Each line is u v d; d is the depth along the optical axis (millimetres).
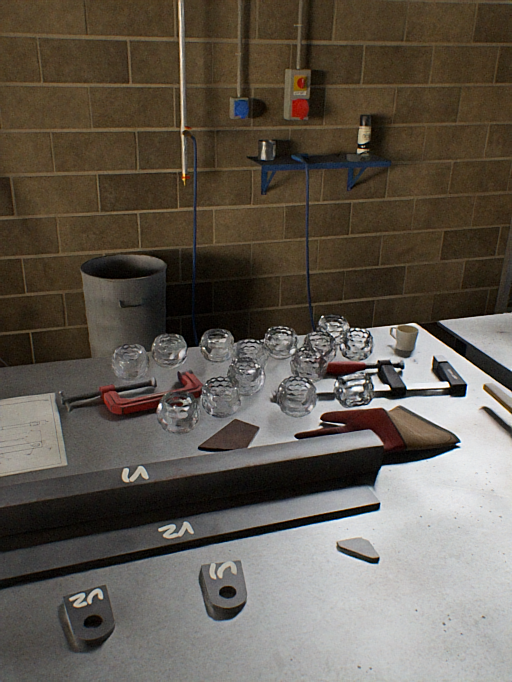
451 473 1264
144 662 871
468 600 978
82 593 961
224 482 1165
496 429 1412
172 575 1010
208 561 1038
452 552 1069
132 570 1018
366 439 1252
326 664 873
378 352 1752
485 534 1110
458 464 1292
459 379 1568
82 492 1094
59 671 857
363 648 897
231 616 941
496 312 4153
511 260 3998
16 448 1312
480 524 1132
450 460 1303
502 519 1146
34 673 855
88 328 3289
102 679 848
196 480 1146
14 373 1604
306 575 1015
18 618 933
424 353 1752
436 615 951
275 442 1348
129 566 1026
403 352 1755
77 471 1247
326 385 1577
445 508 1169
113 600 964
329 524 1123
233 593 980
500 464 1295
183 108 3218
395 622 938
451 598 981
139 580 1000
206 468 1158
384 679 855
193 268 3327
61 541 1059
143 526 1094
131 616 938
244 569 1024
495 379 1797
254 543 1077
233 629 921
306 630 922
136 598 968
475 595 988
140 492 1122
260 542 1079
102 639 898
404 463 1290
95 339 3238
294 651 890
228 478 1164
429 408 1488
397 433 1313
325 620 938
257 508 1141
